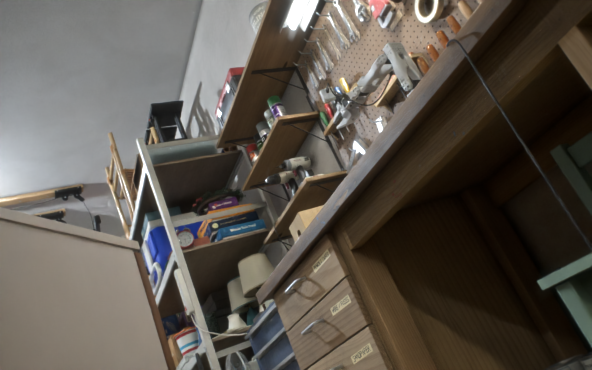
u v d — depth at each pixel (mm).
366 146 2312
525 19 905
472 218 1765
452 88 1070
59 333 662
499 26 931
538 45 892
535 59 902
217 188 3747
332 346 1655
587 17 825
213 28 3625
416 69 1404
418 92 1079
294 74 2818
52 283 693
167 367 829
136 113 4475
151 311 863
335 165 2639
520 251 1711
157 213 3557
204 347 2719
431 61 1897
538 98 1307
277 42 2551
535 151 1604
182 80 4336
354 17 2223
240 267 3150
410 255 1610
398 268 1573
